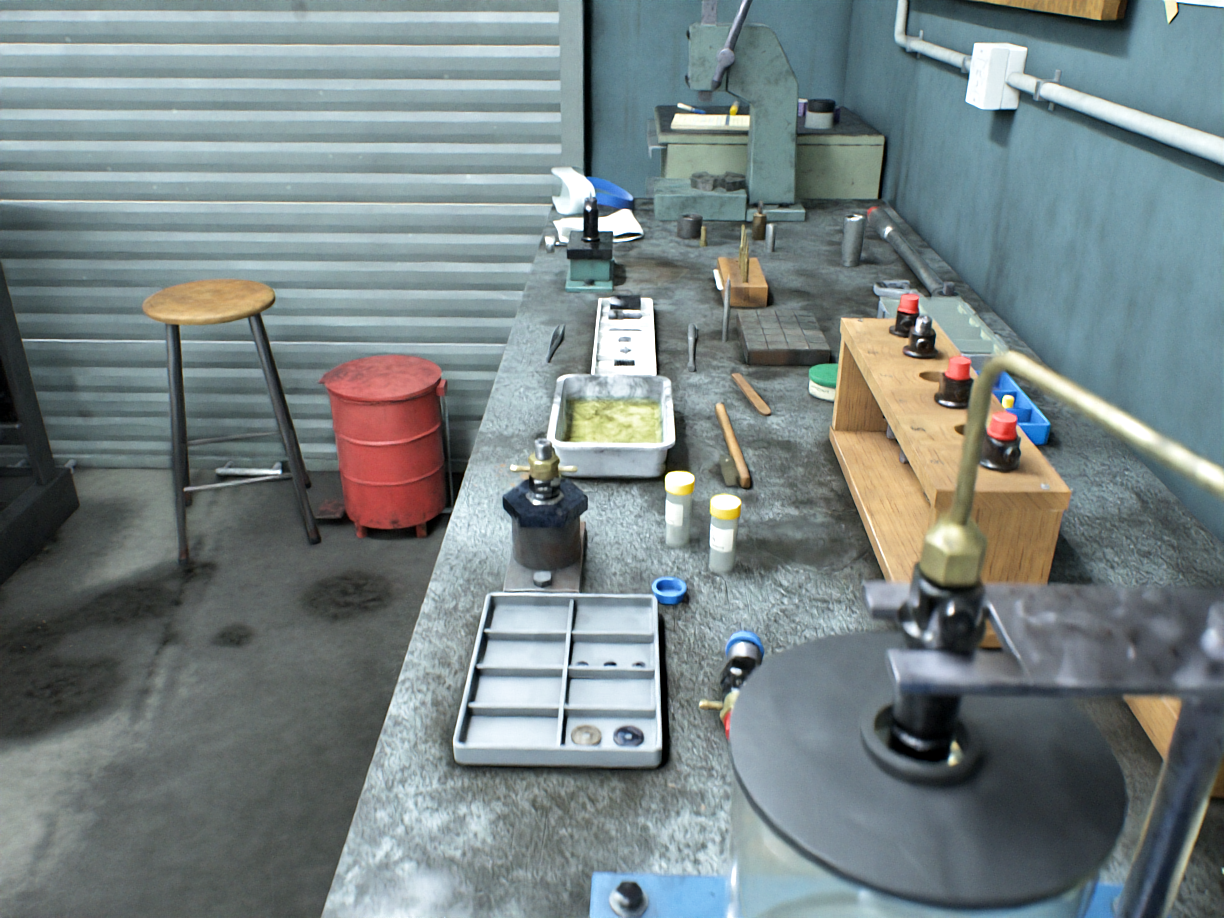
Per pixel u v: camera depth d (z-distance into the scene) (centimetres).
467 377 285.3
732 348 131.3
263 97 255.1
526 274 272.6
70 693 209.0
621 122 261.1
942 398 82.6
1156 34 103.2
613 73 255.9
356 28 248.4
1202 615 37.8
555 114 255.8
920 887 33.5
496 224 266.9
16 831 176.4
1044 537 70.9
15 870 169.0
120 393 290.5
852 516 92.6
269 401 289.9
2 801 182.6
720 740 66.4
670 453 104.0
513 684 70.7
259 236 270.2
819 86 256.1
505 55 249.5
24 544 253.2
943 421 79.6
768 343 126.6
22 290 278.3
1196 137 92.1
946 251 171.0
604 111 260.0
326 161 261.7
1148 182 104.4
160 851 172.6
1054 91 123.0
